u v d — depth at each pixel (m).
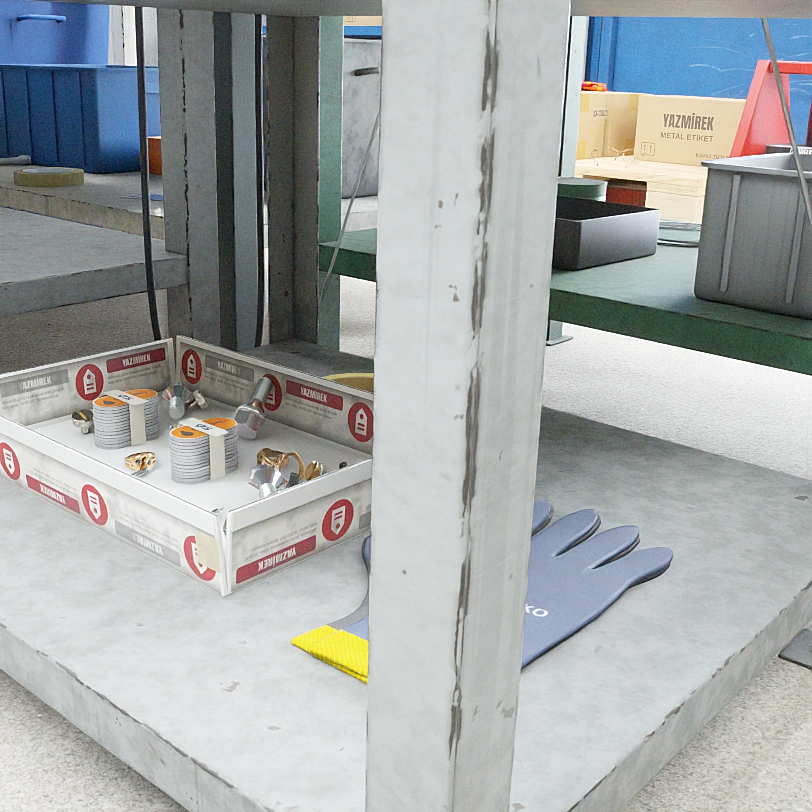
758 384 1.377
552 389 1.326
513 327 0.286
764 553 0.620
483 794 0.336
